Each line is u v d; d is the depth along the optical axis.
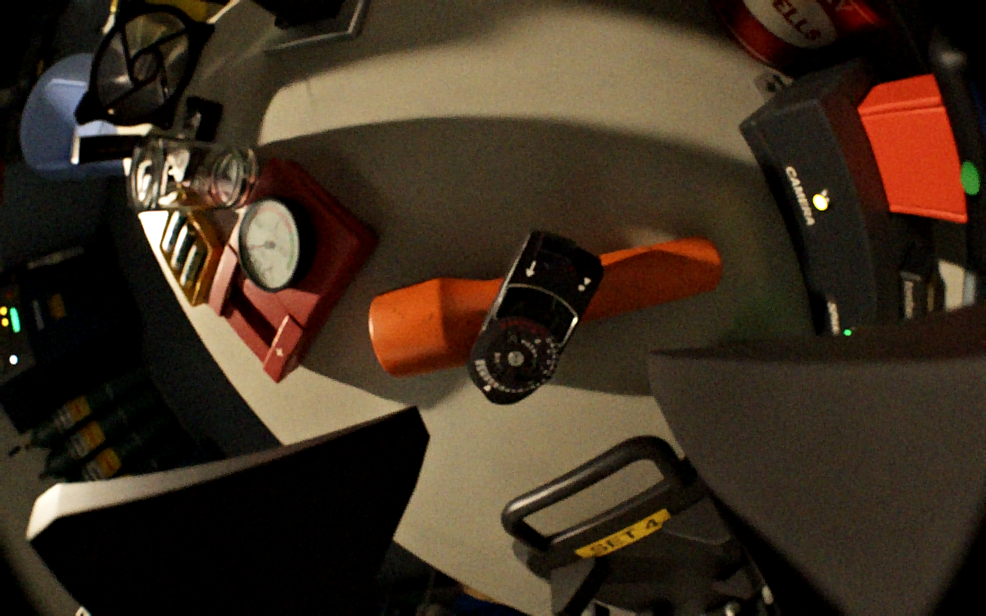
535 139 0.156
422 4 0.133
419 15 0.136
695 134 0.141
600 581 0.183
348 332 0.202
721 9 0.098
